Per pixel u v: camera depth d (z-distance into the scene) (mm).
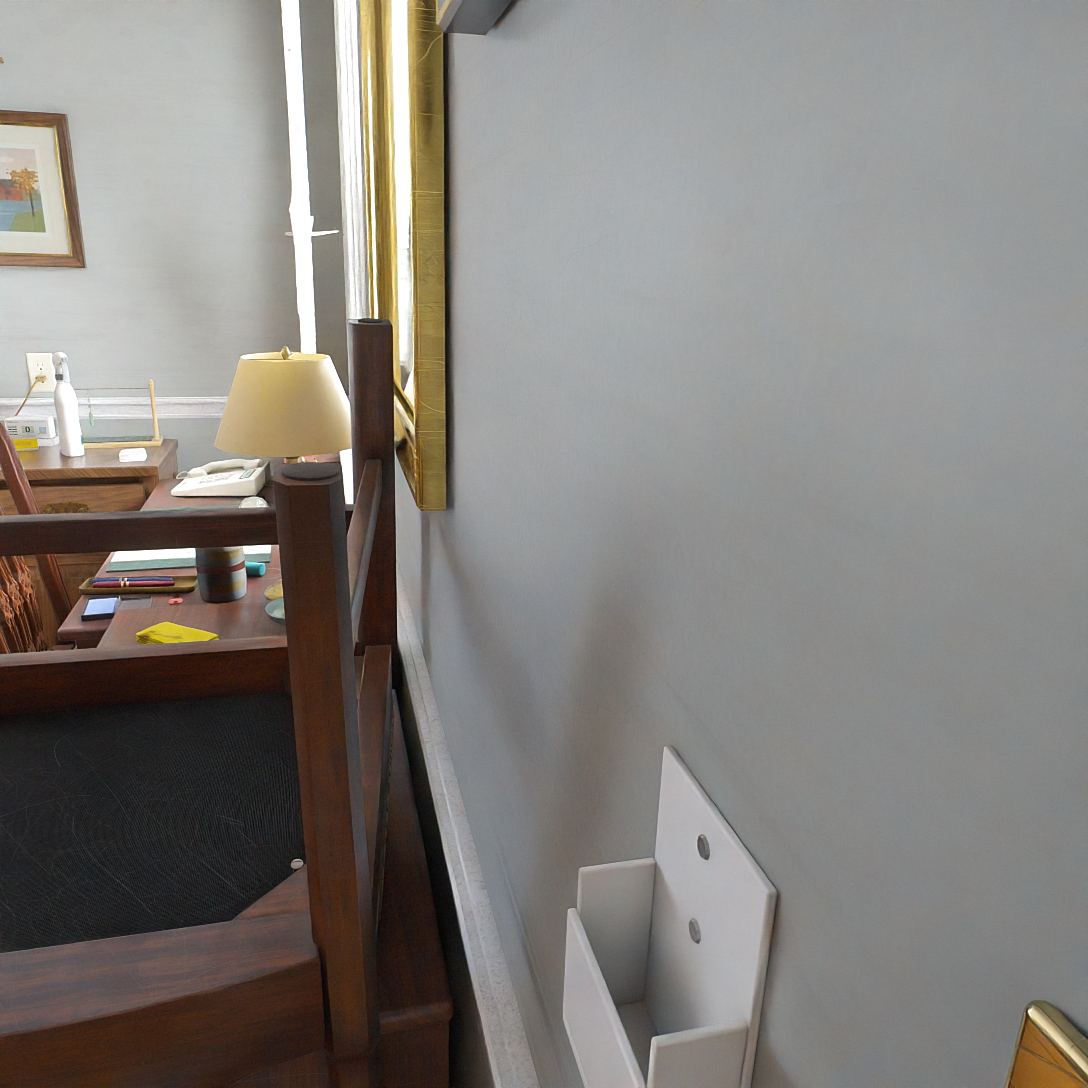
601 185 302
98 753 855
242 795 806
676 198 240
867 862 167
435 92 614
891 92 150
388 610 953
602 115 297
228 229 2565
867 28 155
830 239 169
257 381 1404
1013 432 127
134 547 716
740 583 214
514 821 511
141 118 2427
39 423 2512
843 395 168
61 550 703
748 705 213
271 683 966
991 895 136
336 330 2726
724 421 218
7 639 1814
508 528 487
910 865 155
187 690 945
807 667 185
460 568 674
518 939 517
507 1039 507
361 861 548
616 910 274
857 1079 174
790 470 188
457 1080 865
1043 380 121
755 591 206
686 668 249
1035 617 124
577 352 339
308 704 458
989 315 130
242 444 1405
